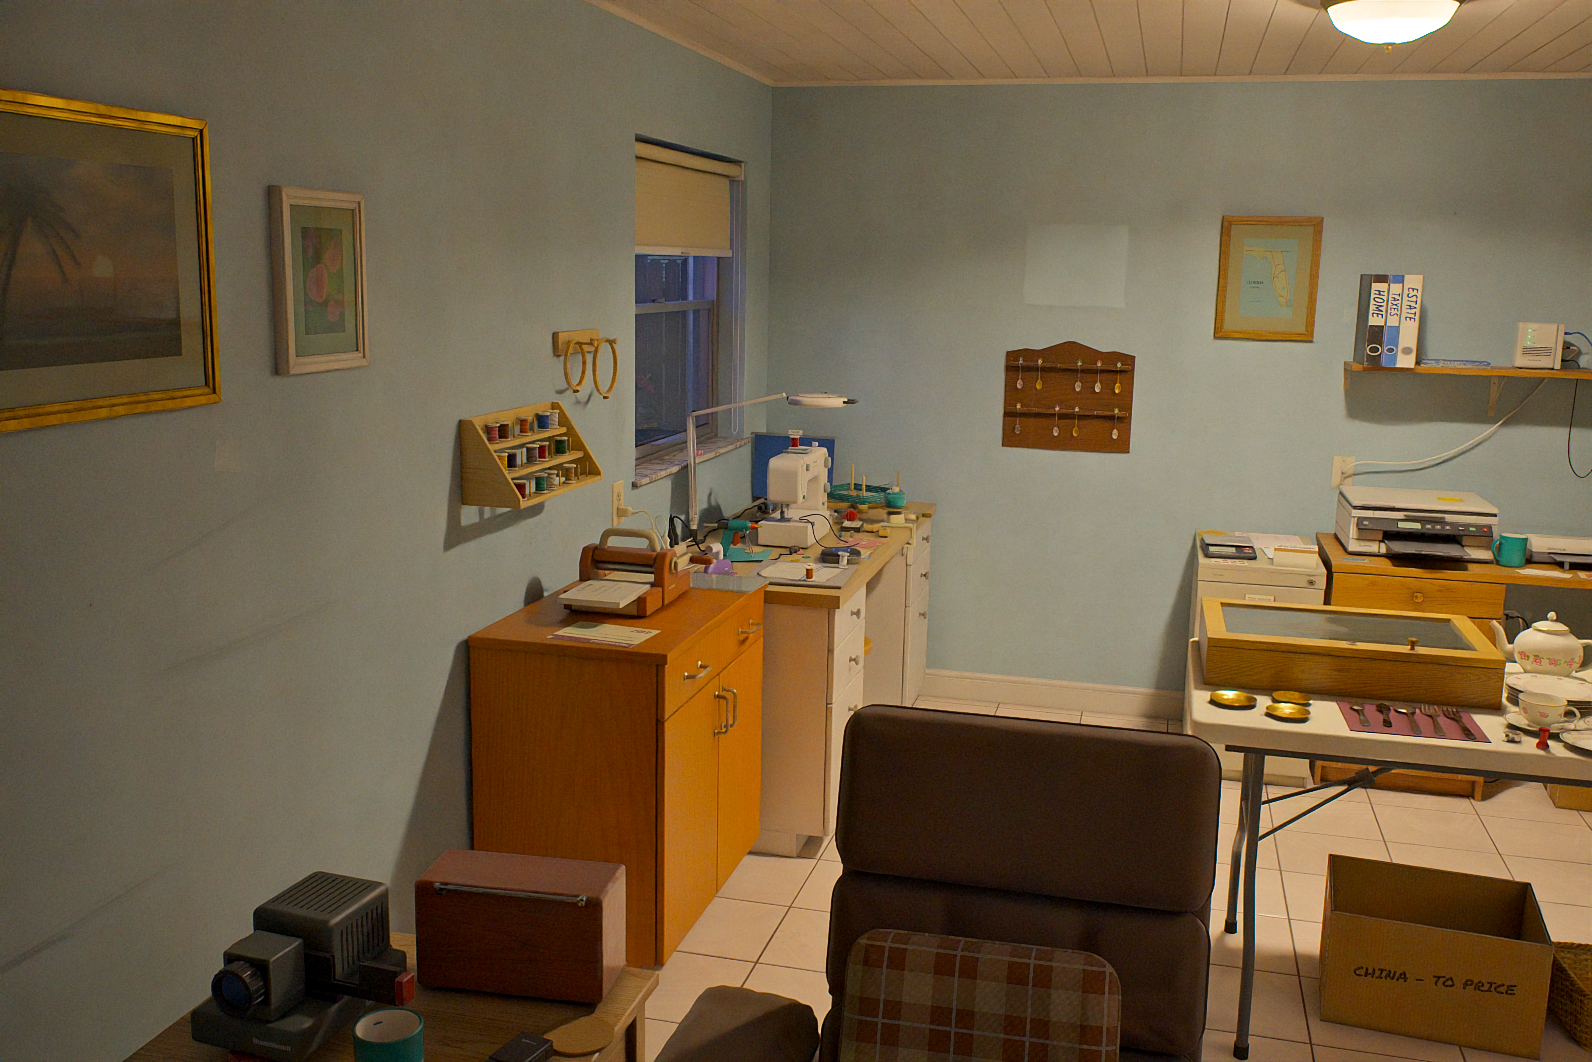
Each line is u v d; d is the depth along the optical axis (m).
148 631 2.188
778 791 3.953
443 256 2.993
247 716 2.443
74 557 2.028
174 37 2.158
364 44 2.655
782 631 3.871
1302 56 4.398
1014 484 5.291
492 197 3.188
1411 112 4.747
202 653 2.316
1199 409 5.079
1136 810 1.798
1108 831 1.805
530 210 3.379
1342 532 4.748
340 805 2.745
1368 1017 3.123
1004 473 5.293
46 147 1.909
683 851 3.277
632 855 3.164
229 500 2.358
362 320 2.670
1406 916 3.380
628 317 4.032
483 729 3.206
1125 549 5.228
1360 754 2.797
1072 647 5.338
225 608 2.366
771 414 5.483
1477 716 2.937
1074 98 5.009
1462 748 2.748
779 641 3.878
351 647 2.747
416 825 3.039
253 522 2.424
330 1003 1.821
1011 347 5.209
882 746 1.878
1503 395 4.820
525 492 3.142
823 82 5.210
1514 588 4.914
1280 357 4.980
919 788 1.867
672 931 3.237
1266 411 5.022
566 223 3.582
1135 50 4.347
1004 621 5.388
